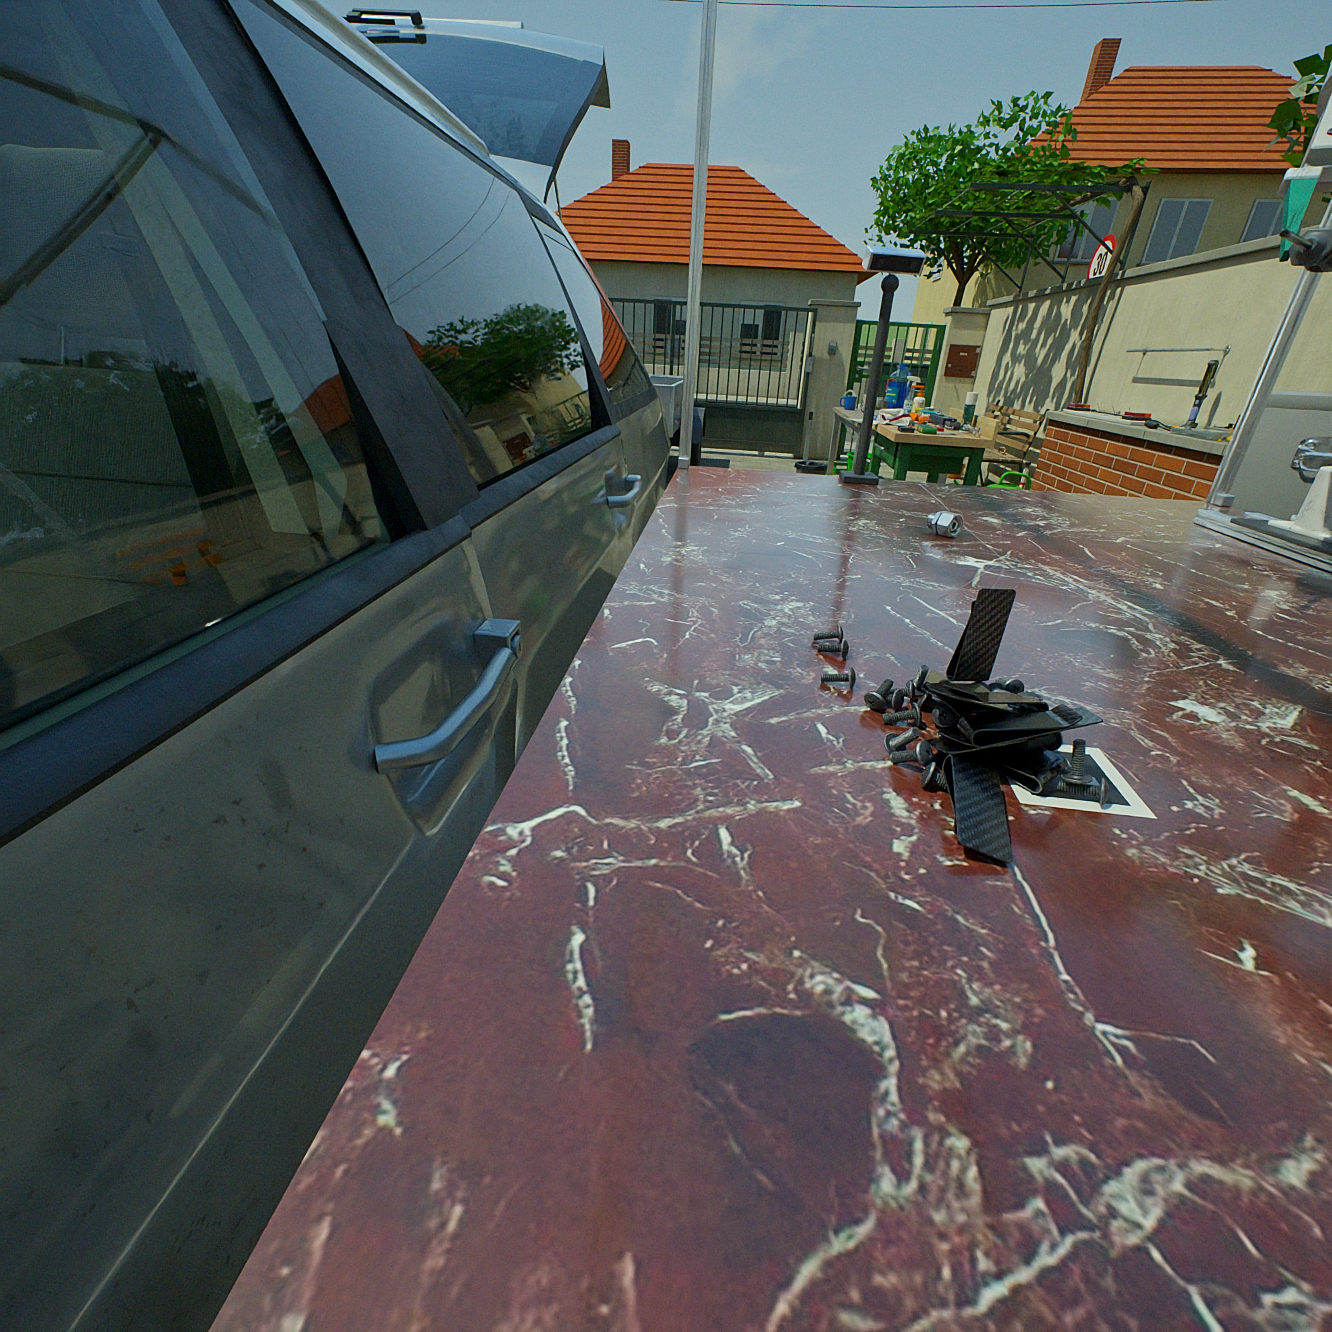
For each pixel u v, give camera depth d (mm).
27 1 714
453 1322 147
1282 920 269
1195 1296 158
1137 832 315
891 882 277
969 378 7398
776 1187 173
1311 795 351
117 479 737
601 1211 166
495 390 897
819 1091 196
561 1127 184
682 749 362
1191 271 3943
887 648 502
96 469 740
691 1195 170
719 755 358
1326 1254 167
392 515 610
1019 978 236
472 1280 153
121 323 773
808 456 7922
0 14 764
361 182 1416
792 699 420
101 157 744
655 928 249
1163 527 955
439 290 807
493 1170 173
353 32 954
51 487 743
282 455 577
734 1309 151
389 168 757
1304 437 1310
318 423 547
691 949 241
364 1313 147
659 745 364
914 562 720
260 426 562
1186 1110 197
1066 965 242
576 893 263
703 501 948
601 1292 152
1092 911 267
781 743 373
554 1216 165
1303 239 513
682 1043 208
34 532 745
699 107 991
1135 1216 172
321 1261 155
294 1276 152
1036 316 5973
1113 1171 181
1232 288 3601
